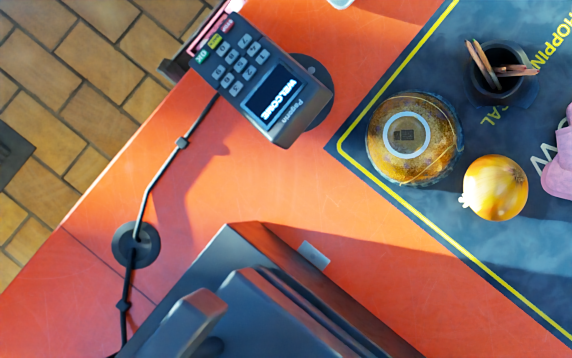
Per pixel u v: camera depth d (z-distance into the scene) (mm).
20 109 2006
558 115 1079
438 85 1081
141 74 2011
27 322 1066
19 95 2008
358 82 1083
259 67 956
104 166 1998
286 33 1087
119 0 2021
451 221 1071
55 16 2019
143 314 1067
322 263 1067
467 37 1084
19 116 2005
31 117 2005
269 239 1032
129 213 1074
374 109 1079
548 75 1081
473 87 1005
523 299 1066
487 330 1065
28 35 2016
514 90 999
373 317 1052
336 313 963
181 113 1081
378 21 1087
